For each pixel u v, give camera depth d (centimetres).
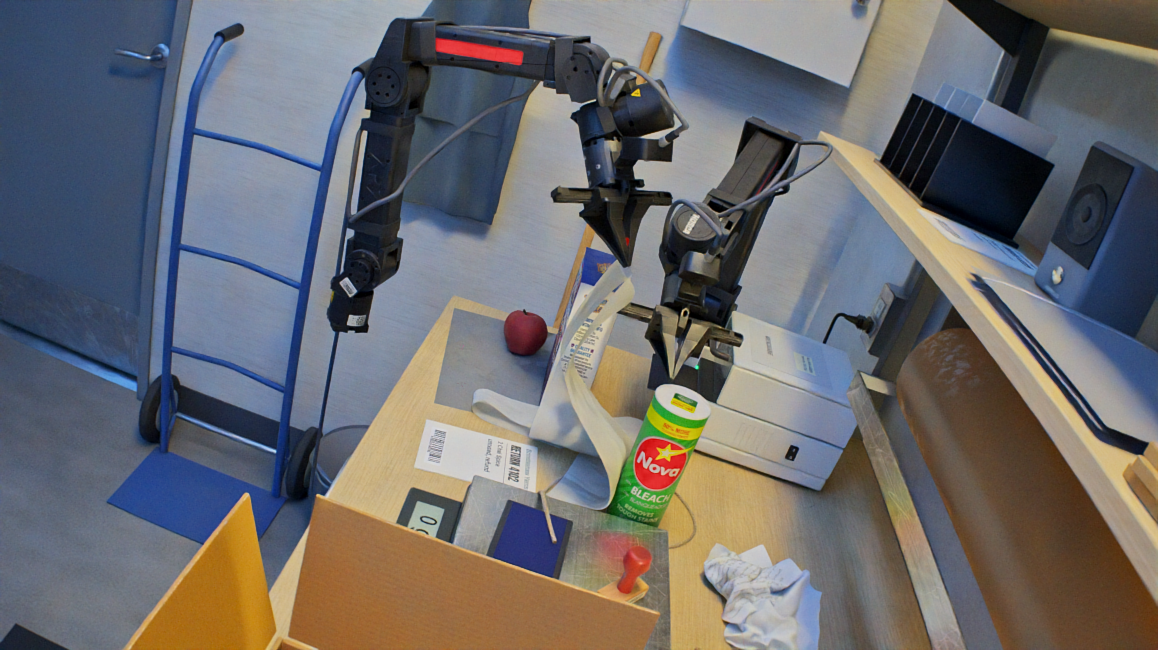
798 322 193.1
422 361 117.0
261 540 194.1
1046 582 46.4
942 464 65.8
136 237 210.7
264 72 180.6
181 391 221.2
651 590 83.0
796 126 173.8
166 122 186.4
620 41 170.4
